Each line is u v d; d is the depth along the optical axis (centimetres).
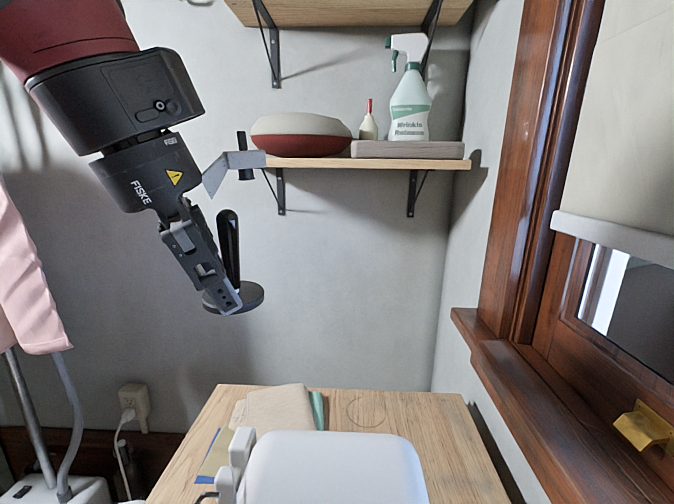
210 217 87.1
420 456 49.7
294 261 89.8
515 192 46.9
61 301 96.9
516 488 48.2
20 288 61.7
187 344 99.5
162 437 110.0
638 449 28.7
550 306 45.5
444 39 72.4
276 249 89.0
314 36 73.3
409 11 64.8
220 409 58.6
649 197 28.7
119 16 22.2
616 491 27.6
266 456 18.1
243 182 83.9
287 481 16.6
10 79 78.9
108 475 115.1
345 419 56.7
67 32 19.5
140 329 98.6
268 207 85.6
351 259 88.9
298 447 18.6
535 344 49.0
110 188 24.6
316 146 63.8
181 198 26.8
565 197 40.2
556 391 39.7
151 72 22.8
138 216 87.9
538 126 42.1
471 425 55.7
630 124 30.9
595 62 35.6
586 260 40.7
